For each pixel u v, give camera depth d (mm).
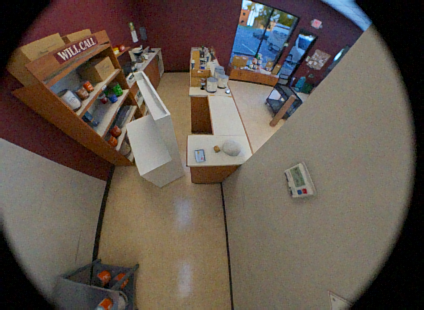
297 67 3400
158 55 3087
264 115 2805
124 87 1506
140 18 2002
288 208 446
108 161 1622
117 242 1230
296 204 403
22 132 487
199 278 1115
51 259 558
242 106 2901
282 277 390
